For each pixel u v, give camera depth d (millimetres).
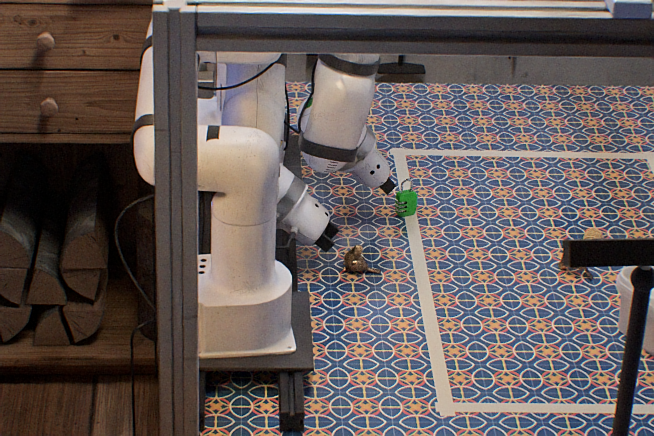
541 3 1521
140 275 3312
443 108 2776
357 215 2448
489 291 2274
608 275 2322
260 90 2178
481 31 1507
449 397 2054
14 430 3215
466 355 2136
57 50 2966
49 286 3274
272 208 2002
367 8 1508
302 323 2123
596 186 2551
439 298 2254
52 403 3296
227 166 1951
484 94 2829
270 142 1969
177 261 1616
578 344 2167
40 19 2934
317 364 2107
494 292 2272
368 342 2155
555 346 2161
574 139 2690
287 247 2213
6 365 3299
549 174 2581
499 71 3446
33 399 3305
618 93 2850
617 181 2568
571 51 1510
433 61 3426
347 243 2375
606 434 1998
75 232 3228
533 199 2508
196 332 1648
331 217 2440
